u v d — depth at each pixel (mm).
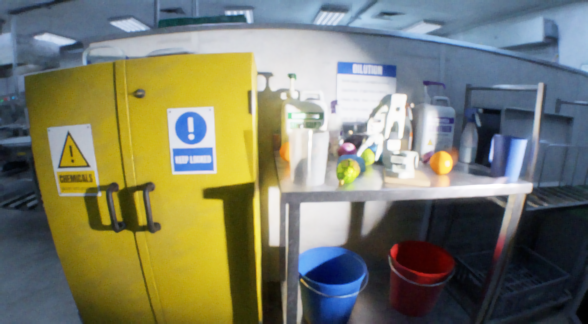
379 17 5398
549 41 3165
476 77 1265
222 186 856
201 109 787
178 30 1135
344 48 1205
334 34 1186
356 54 1215
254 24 1149
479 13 4257
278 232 1439
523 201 886
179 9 4857
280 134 1285
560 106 1234
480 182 803
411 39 1203
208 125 801
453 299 1169
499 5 3675
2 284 1398
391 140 843
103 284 937
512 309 1095
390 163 862
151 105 775
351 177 777
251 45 1182
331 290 972
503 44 3997
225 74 766
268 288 1526
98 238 883
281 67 1217
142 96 760
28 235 2092
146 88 761
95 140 791
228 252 920
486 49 1217
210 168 836
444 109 1152
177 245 904
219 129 808
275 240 1451
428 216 1469
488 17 4361
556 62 1245
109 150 803
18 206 2002
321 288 981
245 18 2059
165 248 905
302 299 1097
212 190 858
